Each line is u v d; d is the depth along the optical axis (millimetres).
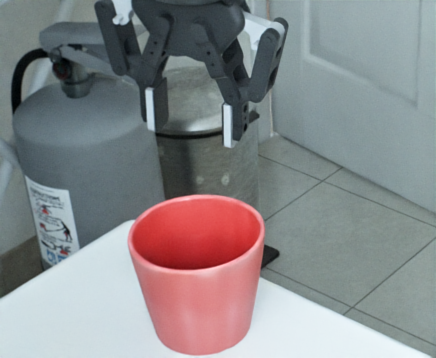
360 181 2797
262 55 847
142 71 881
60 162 1756
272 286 1065
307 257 2539
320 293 2437
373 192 2759
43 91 1830
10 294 1044
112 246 1106
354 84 2697
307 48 2770
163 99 908
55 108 1778
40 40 1759
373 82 2670
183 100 2300
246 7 850
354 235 2613
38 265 2425
